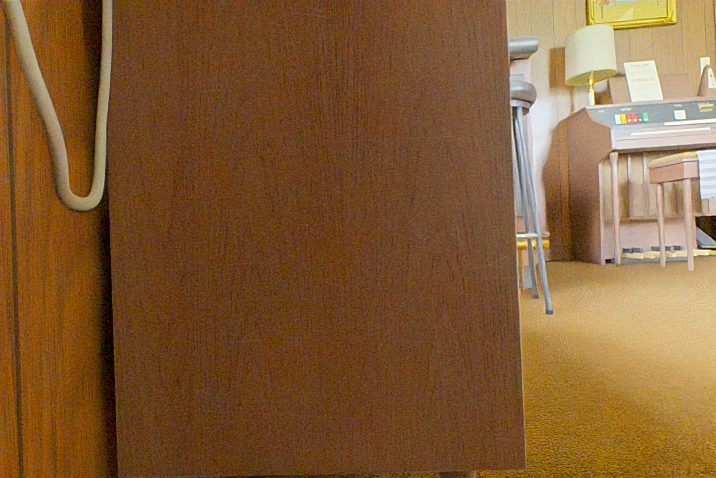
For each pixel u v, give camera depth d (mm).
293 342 340
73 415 331
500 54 330
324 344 338
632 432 671
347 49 338
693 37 3293
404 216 334
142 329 349
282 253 341
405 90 335
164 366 347
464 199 331
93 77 371
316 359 339
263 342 342
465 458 330
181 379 346
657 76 3124
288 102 341
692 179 2512
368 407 336
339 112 338
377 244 336
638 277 2250
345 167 338
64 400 322
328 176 339
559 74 3362
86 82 362
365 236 336
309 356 339
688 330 1214
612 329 1273
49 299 311
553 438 667
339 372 337
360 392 336
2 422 268
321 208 339
